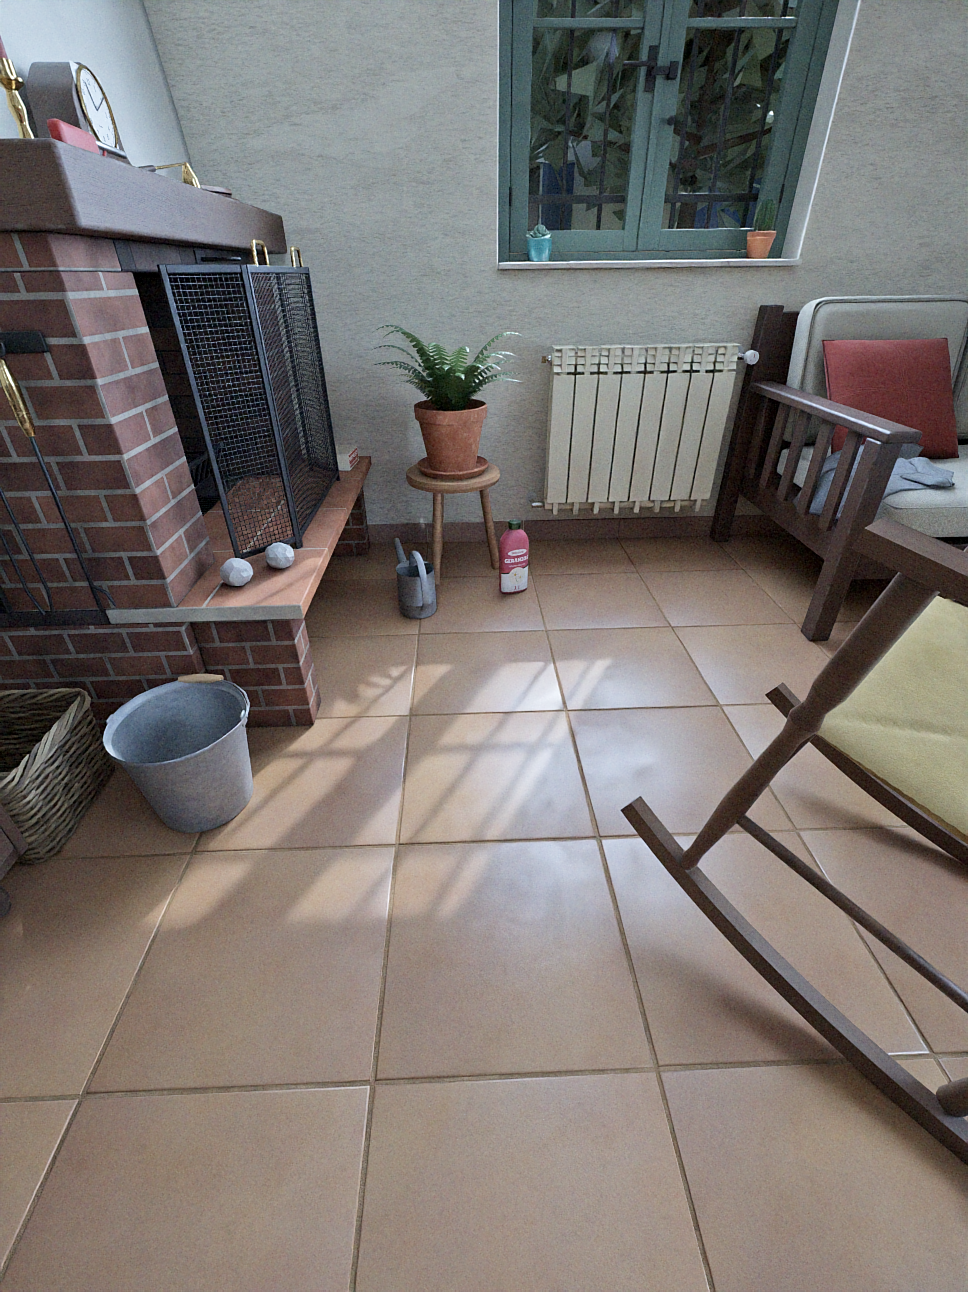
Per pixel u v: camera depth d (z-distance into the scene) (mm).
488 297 1944
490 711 1479
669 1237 670
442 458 1888
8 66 894
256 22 1571
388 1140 748
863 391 1756
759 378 2039
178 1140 751
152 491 1129
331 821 1187
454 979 918
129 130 1400
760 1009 876
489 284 1923
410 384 2083
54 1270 654
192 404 1873
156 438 1150
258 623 1270
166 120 1593
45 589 1123
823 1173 716
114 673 1293
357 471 2036
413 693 1551
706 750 1350
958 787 637
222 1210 694
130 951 963
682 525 2410
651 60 1693
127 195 949
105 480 1059
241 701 1178
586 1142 744
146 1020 873
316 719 1464
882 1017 864
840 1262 652
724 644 1732
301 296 1551
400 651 1720
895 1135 747
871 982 907
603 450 2112
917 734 696
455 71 1638
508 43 1696
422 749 1364
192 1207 697
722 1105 776
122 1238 675
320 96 1656
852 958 939
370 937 978
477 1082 801
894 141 1758
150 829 1175
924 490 1557
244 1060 827
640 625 1831
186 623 1250
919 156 1780
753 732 1401
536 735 1400
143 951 963
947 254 1924
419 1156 734
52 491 1022
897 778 641
